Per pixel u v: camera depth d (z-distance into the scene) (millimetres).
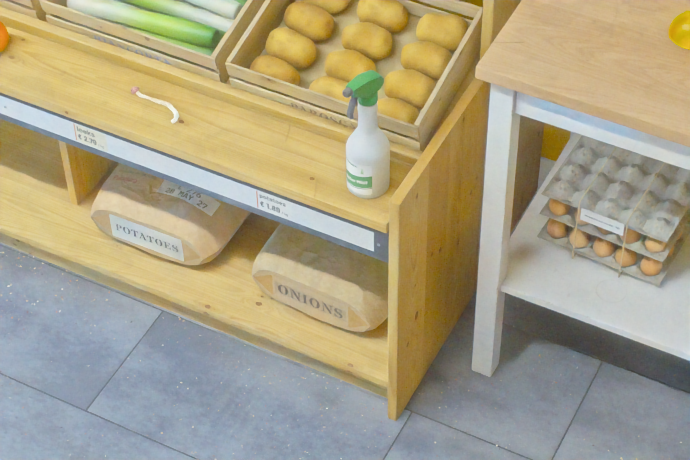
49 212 3536
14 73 3131
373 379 3214
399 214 2811
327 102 2931
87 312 3465
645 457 3182
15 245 3588
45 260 3570
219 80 3052
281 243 3284
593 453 3191
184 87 3093
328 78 2987
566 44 2751
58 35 3162
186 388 3318
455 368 3344
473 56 3022
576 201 3091
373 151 2802
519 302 3466
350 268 3223
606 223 3059
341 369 3300
